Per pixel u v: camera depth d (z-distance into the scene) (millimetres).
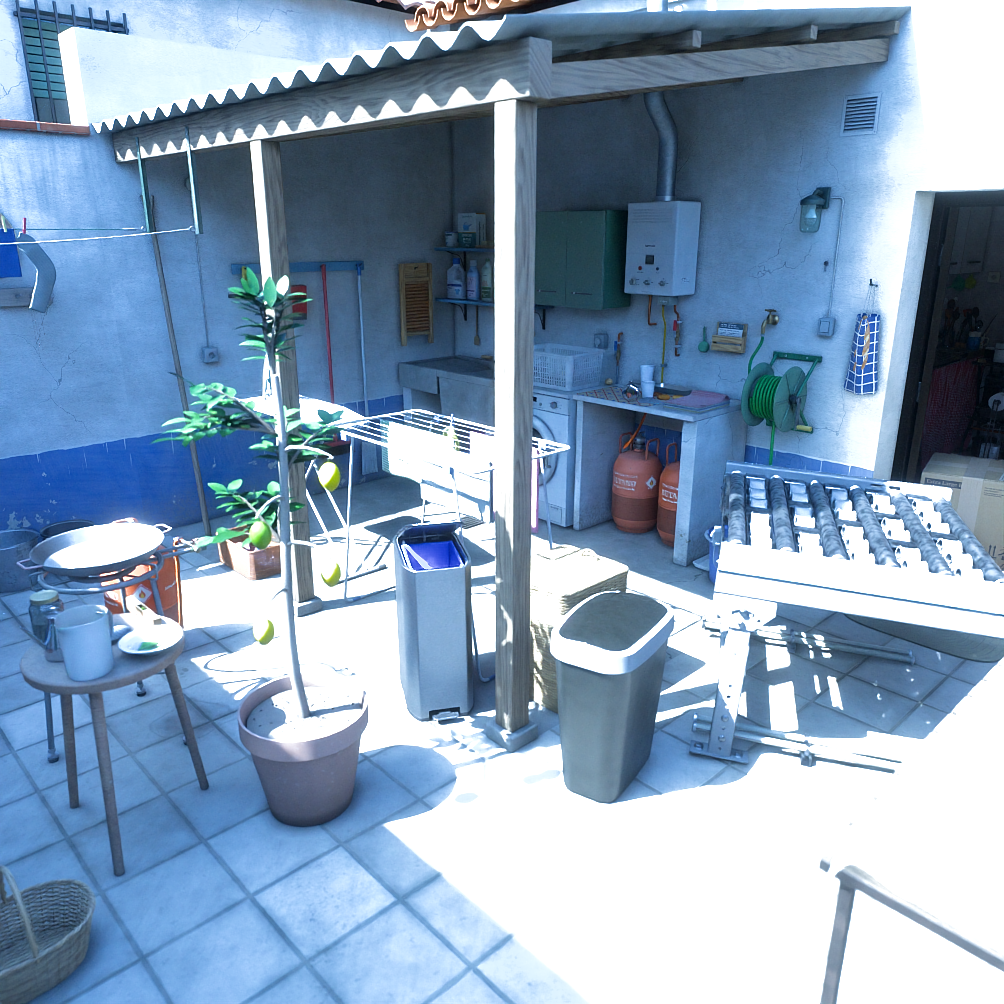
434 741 2985
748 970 2061
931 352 4167
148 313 4727
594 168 5037
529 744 2968
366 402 5838
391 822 2576
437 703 3094
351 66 2648
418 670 3033
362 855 2440
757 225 4349
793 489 3342
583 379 5009
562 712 2610
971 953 1228
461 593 2977
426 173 5816
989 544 4401
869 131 3843
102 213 4442
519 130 2319
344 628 3834
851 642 3615
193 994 1995
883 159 3828
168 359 4866
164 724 3087
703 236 4594
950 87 3569
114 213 4483
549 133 5233
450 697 3100
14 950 2105
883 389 4054
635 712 2595
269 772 2464
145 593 3409
